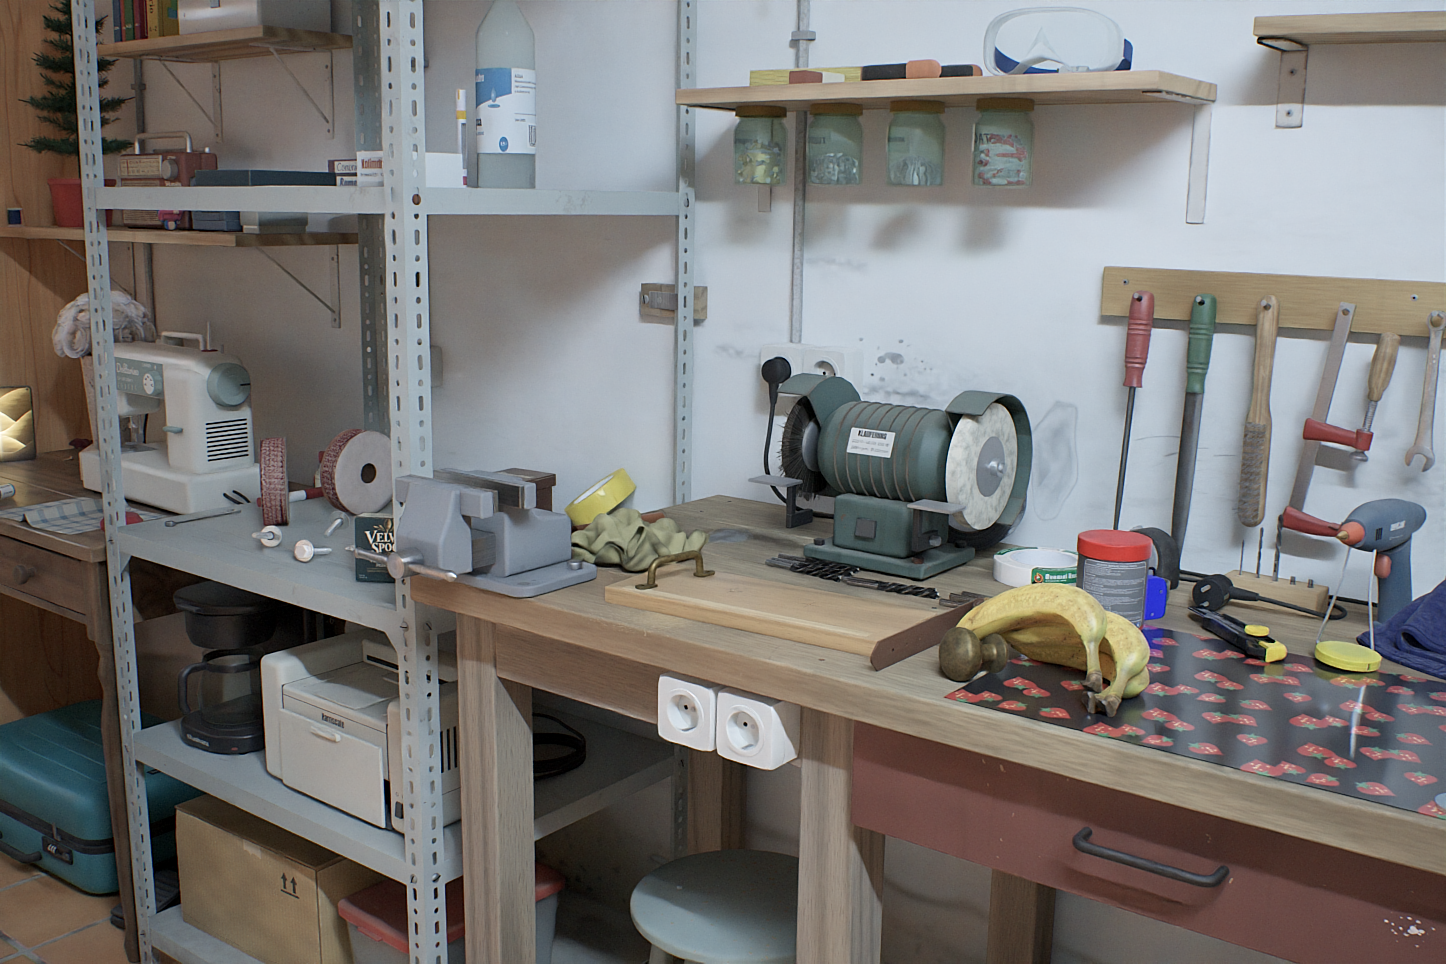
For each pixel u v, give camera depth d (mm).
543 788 2101
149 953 2326
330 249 2645
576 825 2476
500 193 1786
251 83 2728
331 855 2134
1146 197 1698
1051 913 1855
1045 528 1845
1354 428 1591
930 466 1644
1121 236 1724
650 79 2131
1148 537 1474
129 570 2334
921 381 1925
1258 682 1316
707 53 2060
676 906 1784
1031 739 1205
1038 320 1808
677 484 2147
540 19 2247
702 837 2144
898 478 1667
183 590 2226
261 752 2214
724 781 2109
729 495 2158
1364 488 1594
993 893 1844
